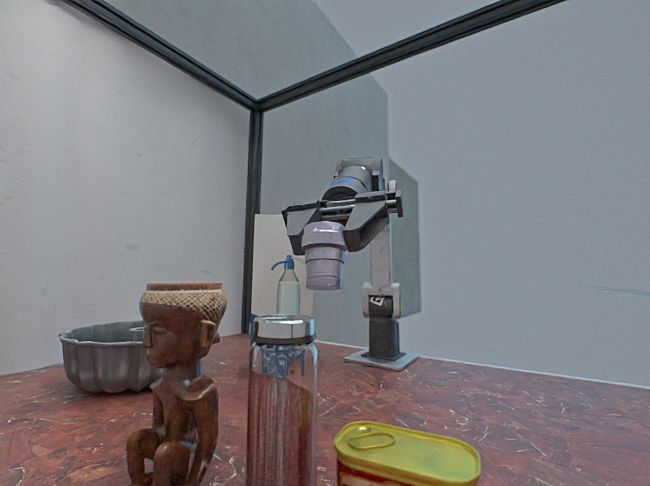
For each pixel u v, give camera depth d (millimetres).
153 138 925
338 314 2721
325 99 2739
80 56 774
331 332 2610
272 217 653
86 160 776
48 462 335
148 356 288
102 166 800
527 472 329
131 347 518
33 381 588
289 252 650
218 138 1112
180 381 301
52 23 720
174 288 293
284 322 251
